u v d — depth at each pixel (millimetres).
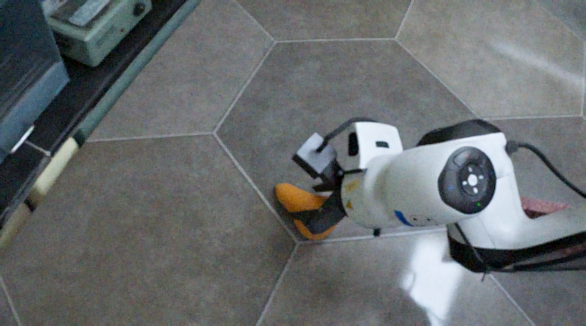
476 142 541
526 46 1101
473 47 1084
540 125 973
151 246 799
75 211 825
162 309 744
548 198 880
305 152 660
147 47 1148
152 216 828
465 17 1139
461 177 489
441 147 510
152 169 877
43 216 815
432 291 778
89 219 818
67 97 1001
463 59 1061
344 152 914
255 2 1124
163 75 995
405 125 954
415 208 518
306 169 668
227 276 779
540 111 994
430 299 771
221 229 822
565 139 958
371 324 747
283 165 894
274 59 1029
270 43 1054
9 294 736
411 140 935
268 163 894
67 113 979
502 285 785
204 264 788
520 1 1194
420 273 794
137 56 1097
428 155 511
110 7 1019
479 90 1014
